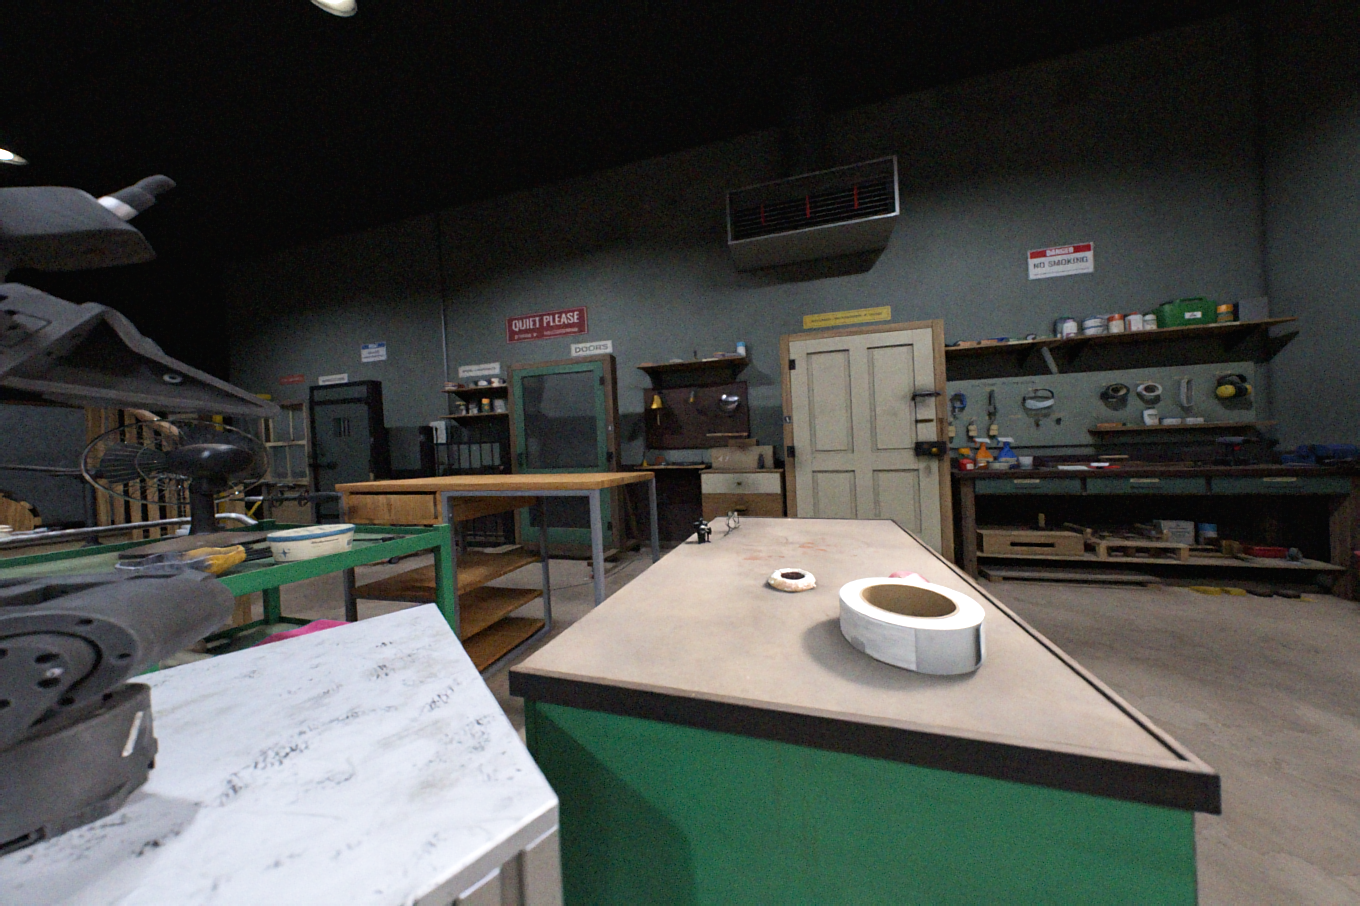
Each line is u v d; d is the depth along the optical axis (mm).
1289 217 2050
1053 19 2196
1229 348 2196
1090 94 2361
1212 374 2226
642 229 3162
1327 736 985
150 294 4083
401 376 3889
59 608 158
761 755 254
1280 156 2075
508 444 2960
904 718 237
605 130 2859
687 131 2889
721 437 3002
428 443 3170
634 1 2052
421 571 1512
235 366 4576
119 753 175
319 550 688
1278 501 2081
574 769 293
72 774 162
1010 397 2491
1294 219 2029
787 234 2474
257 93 2500
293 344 4301
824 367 2332
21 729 148
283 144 2903
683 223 3068
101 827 162
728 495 2488
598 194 3261
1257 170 2169
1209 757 930
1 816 149
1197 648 1417
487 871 149
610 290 3251
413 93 2530
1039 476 2064
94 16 2051
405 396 3881
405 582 1380
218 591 212
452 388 3501
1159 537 2011
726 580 503
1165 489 1936
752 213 2722
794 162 2515
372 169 3175
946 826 226
